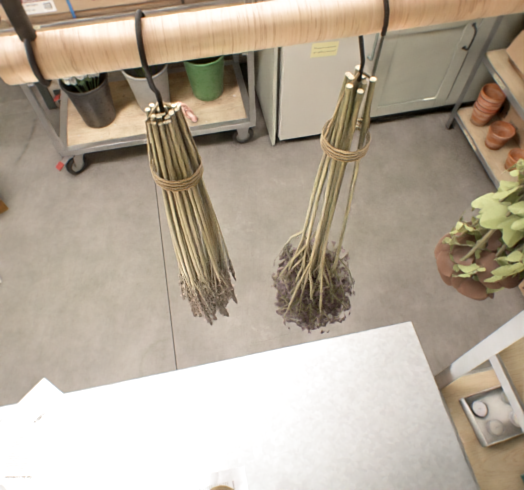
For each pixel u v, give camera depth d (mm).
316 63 2164
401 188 2466
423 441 1044
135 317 2102
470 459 1106
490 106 2368
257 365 1136
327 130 353
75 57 246
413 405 1084
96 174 2531
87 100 2254
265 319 2092
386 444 1042
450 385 1195
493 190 2454
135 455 1034
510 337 827
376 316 2096
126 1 1787
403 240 2300
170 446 1043
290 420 1069
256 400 1093
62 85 2261
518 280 603
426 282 2181
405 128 2689
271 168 2543
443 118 2727
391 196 2439
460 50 2305
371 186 2474
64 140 2407
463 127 2526
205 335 2056
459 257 641
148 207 2415
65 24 1797
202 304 554
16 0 223
